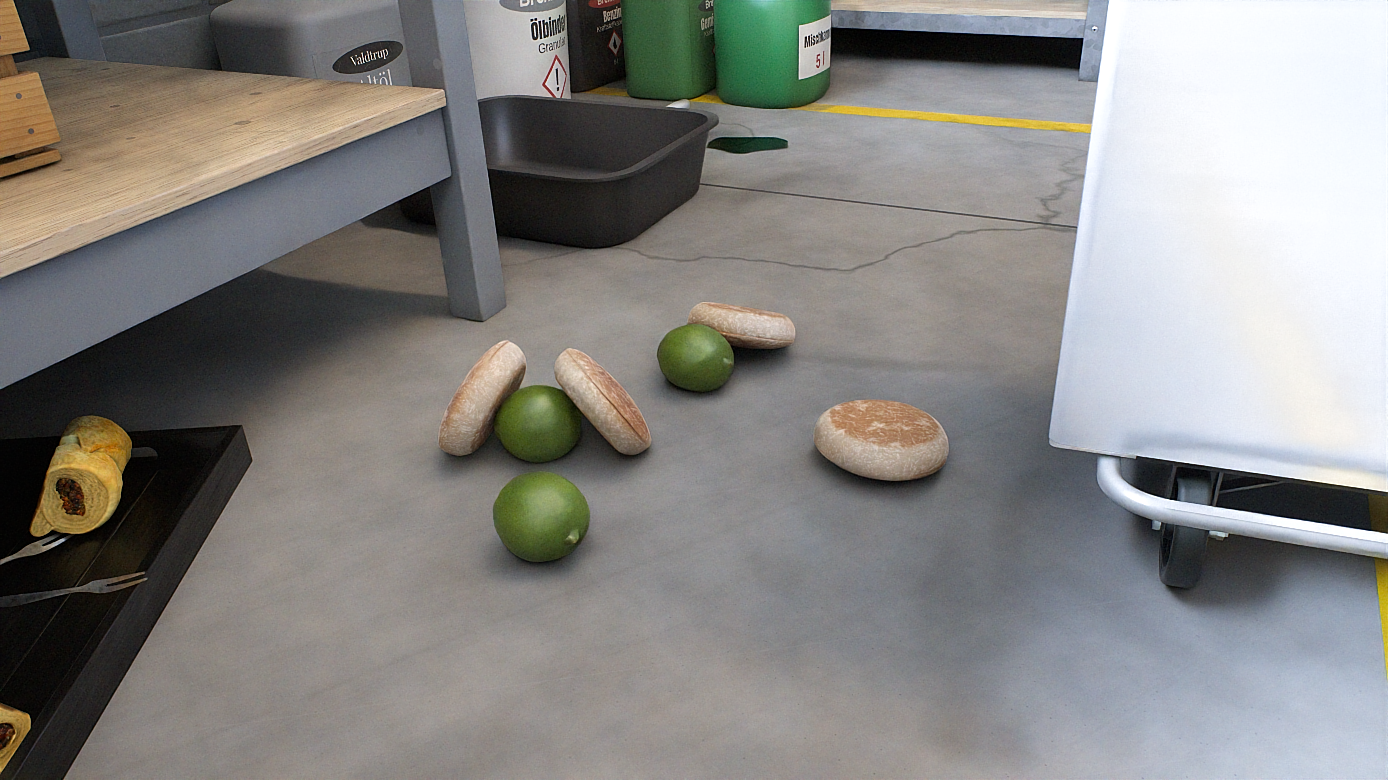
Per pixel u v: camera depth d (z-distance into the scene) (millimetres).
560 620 691
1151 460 656
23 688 654
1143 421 645
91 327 718
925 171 1486
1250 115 546
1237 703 604
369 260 1276
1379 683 613
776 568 729
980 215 1321
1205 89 547
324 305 1163
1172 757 573
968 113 1746
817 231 1297
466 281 1088
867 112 1778
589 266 1229
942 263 1191
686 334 925
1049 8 1900
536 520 709
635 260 1239
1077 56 2082
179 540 746
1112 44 554
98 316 721
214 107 961
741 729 603
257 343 1084
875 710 611
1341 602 674
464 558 754
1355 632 650
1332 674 621
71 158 829
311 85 1024
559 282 1191
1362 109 527
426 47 975
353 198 916
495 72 1671
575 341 1056
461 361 1028
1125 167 579
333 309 1152
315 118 908
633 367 1001
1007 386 938
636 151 1501
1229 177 563
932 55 2148
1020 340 1016
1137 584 698
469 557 755
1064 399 657
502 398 848
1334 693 608
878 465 783
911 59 2124
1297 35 522
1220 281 590
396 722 619
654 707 621
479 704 629
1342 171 543
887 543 748
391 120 930
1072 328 634
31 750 566
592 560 745
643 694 630
